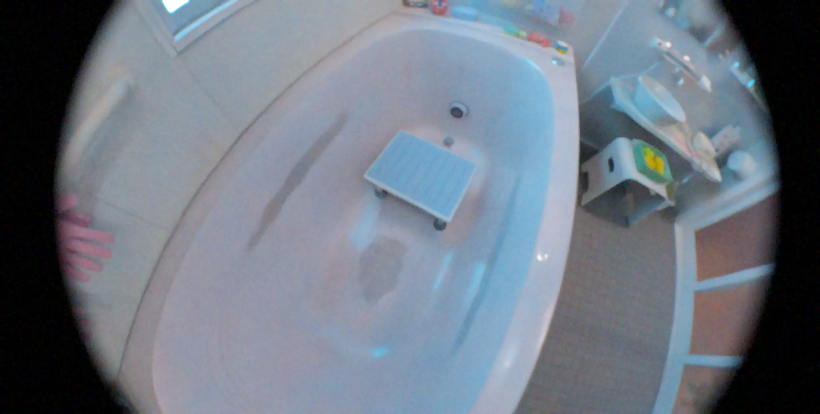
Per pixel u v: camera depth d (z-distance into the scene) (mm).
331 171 729
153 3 146
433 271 807
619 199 904
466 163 811
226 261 425
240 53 347
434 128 1063
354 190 898
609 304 690
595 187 805
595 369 579
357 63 611
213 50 286
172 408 187
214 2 257
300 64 526
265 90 464
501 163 837
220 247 403
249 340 471
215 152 402
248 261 495
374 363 626
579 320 675
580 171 954
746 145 373
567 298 716
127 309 225
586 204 891
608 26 535
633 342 602
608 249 794
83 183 125
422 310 740
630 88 663
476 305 436
